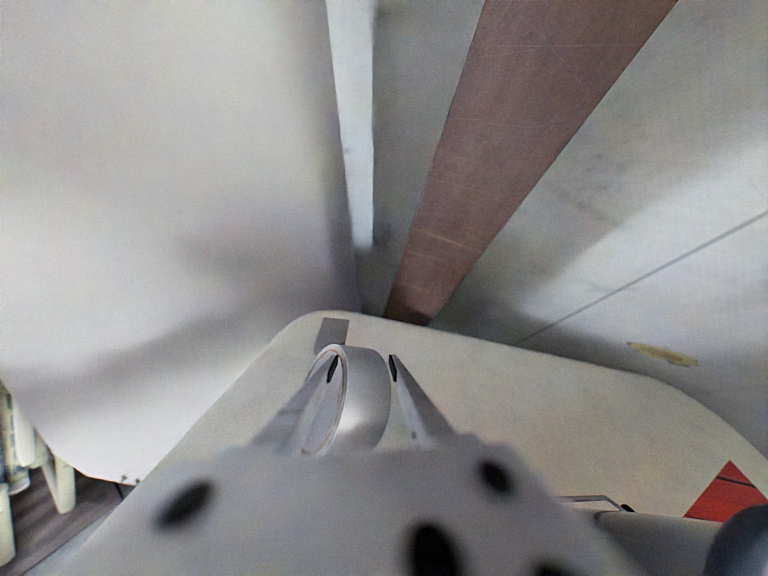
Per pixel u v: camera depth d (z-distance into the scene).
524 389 0.365
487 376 0.376
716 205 0.334
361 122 0.555
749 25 0.242
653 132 0.322
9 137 0.215
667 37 0.271
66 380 0.334
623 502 0.254
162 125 0.292
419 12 0.373
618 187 0.379
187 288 0.412
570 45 0.170
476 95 0.219
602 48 0.163
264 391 0.301
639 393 0.393
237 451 0.050
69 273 0.286
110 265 0.314
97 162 0.264
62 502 0.518
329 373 0.120
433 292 0.454
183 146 0.317
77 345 0.325
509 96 0.207
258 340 0.632
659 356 0.523
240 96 0.343
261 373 0.322
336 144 0.532
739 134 0.287
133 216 0.309
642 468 0.288
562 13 0.163
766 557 0.078
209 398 0.584
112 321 0.345
